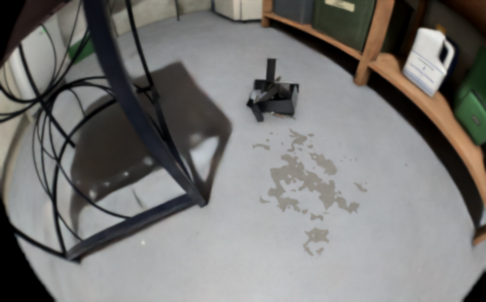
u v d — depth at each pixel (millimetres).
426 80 364
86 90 582
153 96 381
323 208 277
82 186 250
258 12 1169
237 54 723
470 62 260
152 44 951
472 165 170
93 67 833
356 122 438
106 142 358
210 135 393
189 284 173
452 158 327
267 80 442
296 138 392
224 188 304
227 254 220
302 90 532
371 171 327
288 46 822
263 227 256
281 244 234
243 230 251
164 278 170
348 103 498
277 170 333
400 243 199
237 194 297
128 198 263
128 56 840
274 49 778
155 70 641
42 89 498
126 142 364
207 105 468
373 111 478
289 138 393
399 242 202
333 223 255
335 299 152
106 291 99
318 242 233
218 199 288
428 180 289
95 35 51
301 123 428
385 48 600
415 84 417
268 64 425
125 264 165
